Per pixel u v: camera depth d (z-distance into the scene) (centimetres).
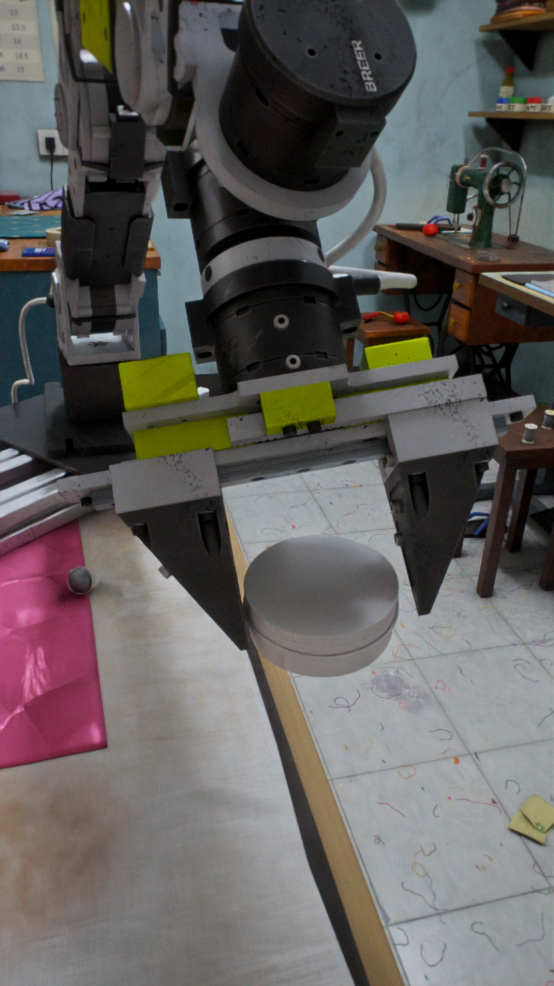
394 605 30.0
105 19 38.9
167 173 32.8
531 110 270.0
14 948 35.8
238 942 36.4
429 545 30.3
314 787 46.8
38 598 60.9
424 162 313.7
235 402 29.8
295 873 39.7
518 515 218.6
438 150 312.8
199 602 29.8
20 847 40.6
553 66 278.5
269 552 32.9
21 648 55.3
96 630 57.6
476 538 232.0
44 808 42.9
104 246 66.1
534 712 164.7
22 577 63.5
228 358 30.7
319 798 46.0
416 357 33.1
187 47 28.3
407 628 190.3
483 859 131.8
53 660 54.2
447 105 305.2
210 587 29.7
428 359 30.5
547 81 282.8
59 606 60.0
